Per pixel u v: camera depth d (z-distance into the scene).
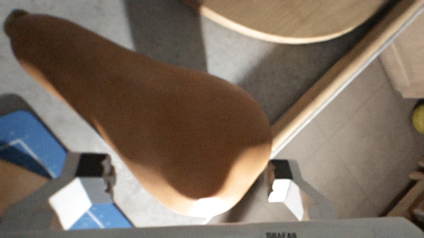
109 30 0.252
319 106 0.372
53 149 0.258
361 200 1.695
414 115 1.593
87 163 0.119
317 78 0.358
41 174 0.260
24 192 0.255
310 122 1.370
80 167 0.117
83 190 0.119
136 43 0.264
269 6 0.291
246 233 0.108
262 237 0.108
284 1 0.297
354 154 1.558
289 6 0.300
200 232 0.104
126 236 0.096
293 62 0.338
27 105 0.243
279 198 0.155
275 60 0.327
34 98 0.243
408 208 1.737
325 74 0.348
